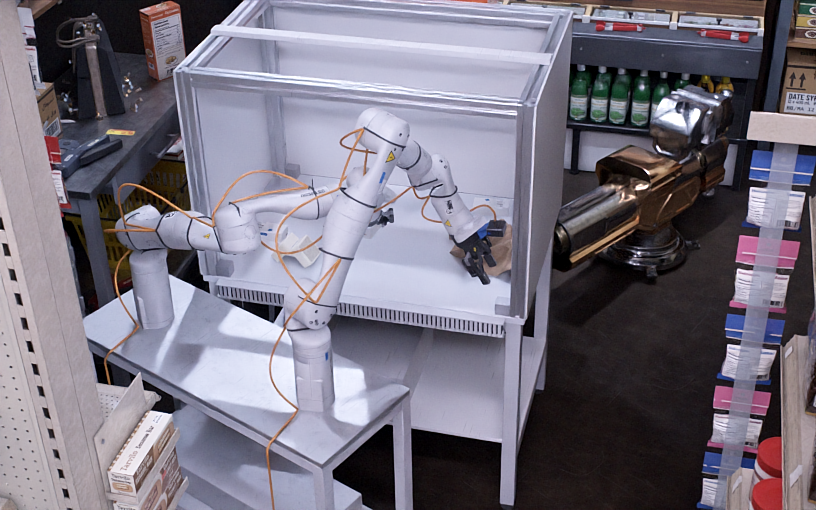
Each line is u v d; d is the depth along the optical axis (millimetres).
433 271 3275
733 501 2175
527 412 3523
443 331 3832
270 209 2665
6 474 2289
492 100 2776
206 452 3246
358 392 2865
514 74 3374
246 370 2944
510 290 3045
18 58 1892
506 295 3173
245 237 2630
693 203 4920
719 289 4401
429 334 3698
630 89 4992
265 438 2761
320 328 2737
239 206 2634
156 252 3002
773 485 2010
